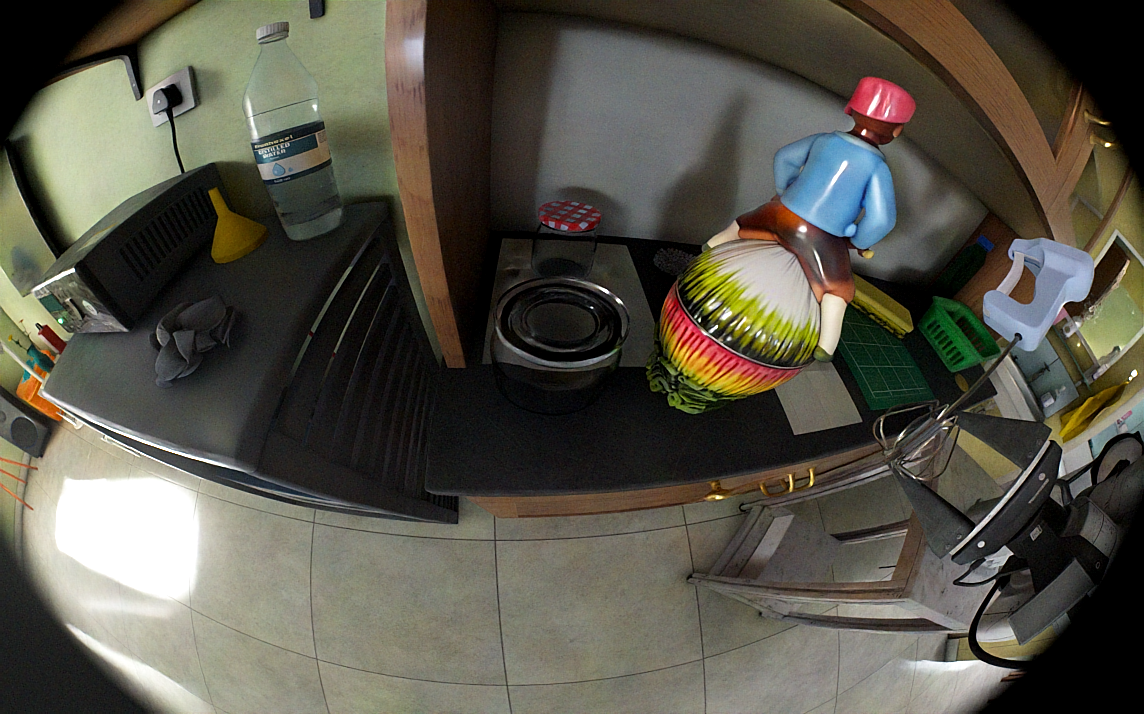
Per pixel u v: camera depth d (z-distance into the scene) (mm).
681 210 455
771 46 159
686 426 285
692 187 418
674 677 524
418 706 374
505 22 202
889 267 550
